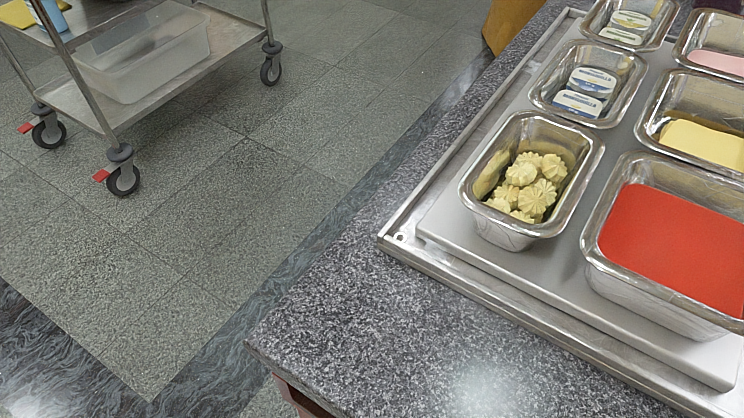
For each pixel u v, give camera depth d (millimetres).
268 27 2011
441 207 544
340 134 1978
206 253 1601
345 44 2411
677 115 627
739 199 472
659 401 435
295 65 2297
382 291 509
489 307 492
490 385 445
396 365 458
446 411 430
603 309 461
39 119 1840
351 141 1950
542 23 856
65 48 1365
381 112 2067
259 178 1821
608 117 542
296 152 1911
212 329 1426
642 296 428
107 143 1953
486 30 2386
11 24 1472
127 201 1751
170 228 1670
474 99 718
